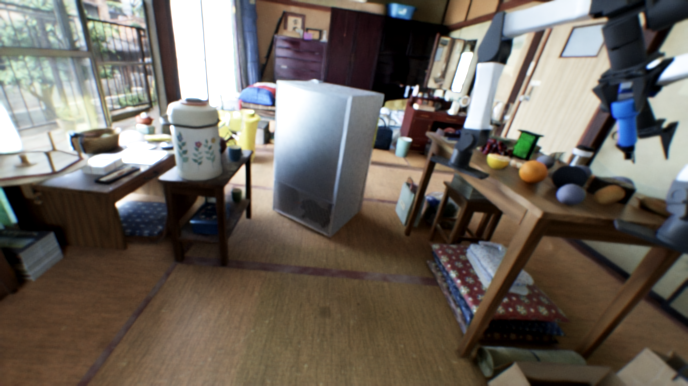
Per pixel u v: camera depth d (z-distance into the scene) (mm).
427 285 1347
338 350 977
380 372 926
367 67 4487
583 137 1936
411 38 4286
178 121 968
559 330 1080
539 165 832
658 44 1596
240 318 1040
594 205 772
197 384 818
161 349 896
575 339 1166
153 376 822
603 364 1073
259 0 4503
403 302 1226
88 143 1383
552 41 2317
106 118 1909
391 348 1013
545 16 654
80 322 942
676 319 1368
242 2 3842
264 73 5031
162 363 858
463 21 3950
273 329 1017
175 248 1219
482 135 836
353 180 1604
